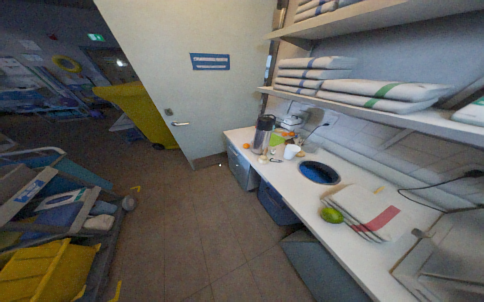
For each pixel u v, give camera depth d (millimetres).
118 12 557
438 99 406
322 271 536
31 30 2925
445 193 495
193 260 925
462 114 316
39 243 670
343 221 469
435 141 482
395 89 361
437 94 360
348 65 544
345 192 483
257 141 729
